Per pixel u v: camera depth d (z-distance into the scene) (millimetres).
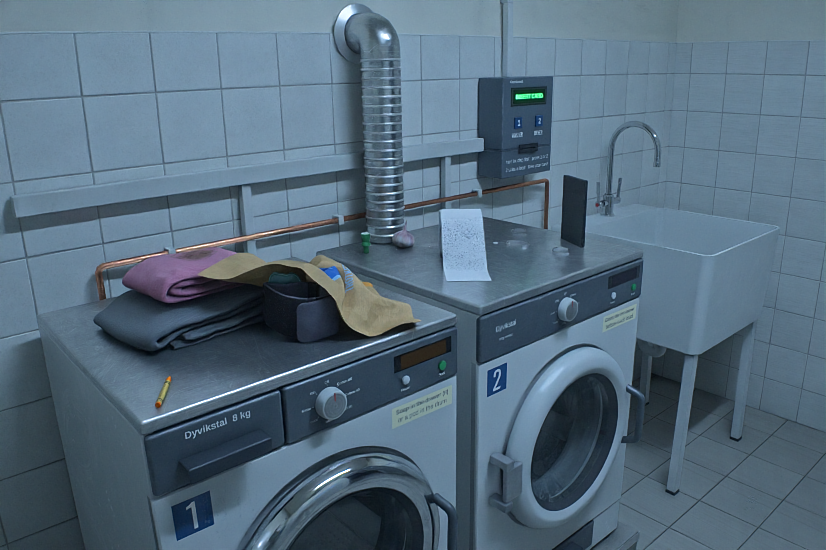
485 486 1444
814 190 2485
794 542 2022
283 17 1592
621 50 2516
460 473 1456
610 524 1889
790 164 2532
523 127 2073
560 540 1713
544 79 2093
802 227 2546
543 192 2377
